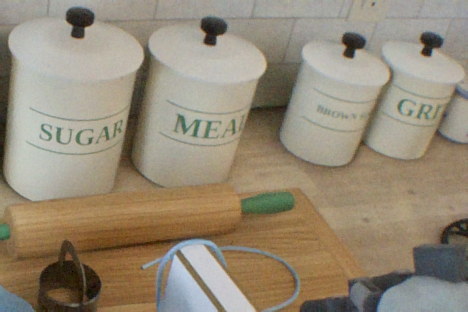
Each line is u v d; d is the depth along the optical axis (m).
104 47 0.879
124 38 0.914
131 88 0.901
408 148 1.114
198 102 0.925
